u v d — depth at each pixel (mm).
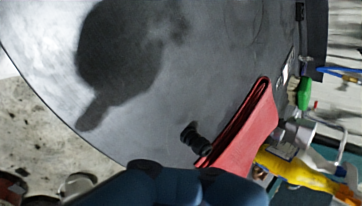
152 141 109
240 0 184
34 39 69
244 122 164
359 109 374
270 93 202
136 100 105
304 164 177
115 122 93
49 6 75
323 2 381
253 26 203
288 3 307
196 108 140
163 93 119
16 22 63
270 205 696
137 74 107
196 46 141
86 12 89
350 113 424
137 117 104
